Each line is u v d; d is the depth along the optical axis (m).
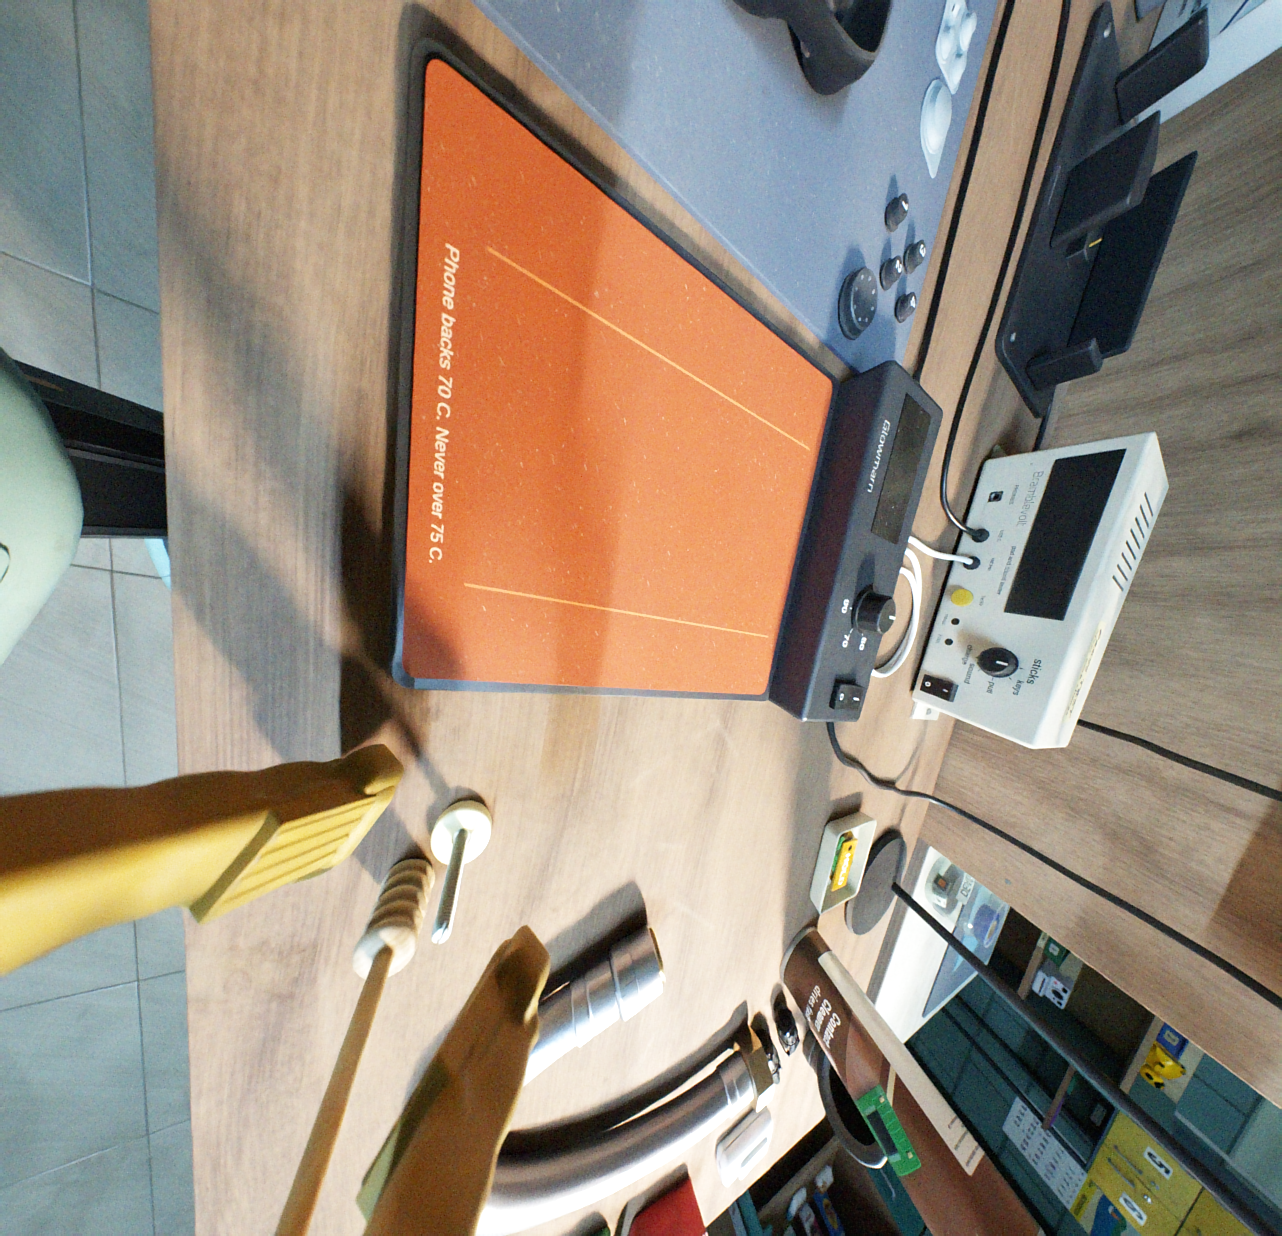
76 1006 0.620
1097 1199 1.403
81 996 0.620
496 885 0.144
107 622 0.541
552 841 0.152
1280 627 0.202
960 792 0.332
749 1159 0.293
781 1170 1.584
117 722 0.569
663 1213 0.261
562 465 0.111
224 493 0.085
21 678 0.515
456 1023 0.068
